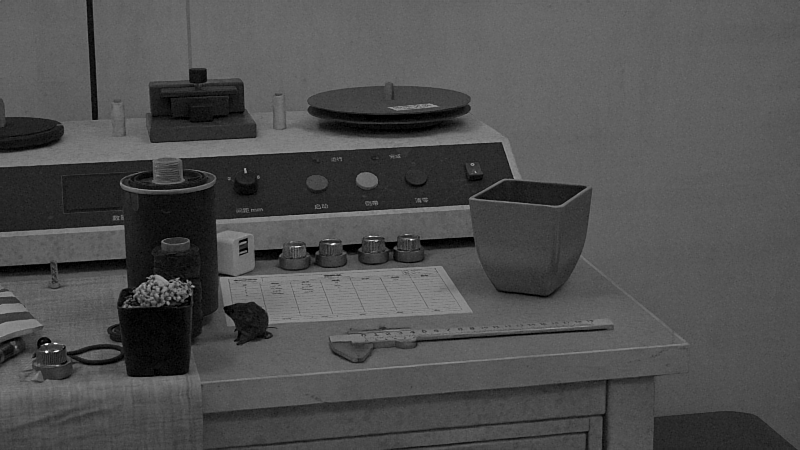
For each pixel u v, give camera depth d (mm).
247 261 1444
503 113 1893
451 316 1311
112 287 1400
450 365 1197
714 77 1940
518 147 1907
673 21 1910
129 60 1782
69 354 1215
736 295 2020
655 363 1234
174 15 1781
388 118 1612
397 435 1229
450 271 1445
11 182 1475
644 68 1917
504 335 1260
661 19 1906
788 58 1954
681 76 1930
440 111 1650
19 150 1553
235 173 1515
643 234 1971
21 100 1768
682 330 2016
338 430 1217
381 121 1596
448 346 1235
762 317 2036
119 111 1610
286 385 1172
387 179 1532
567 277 1390
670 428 1932
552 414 1253
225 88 1627
